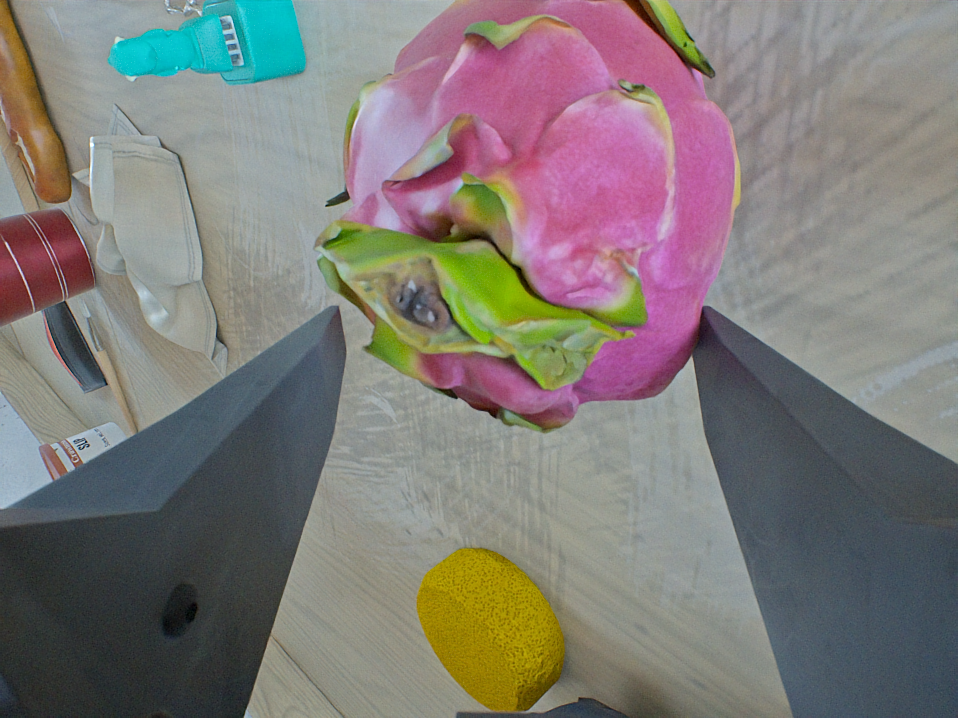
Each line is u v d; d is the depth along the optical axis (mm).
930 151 132
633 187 97
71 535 63
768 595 101
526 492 271
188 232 395
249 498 94
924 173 134
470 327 82
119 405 693
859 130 139
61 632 63
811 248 156
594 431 230
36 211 572
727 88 154
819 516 86
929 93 129
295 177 298
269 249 342
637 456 220
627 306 96
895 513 73
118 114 405
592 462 237
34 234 550
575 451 240
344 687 556
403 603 402
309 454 113
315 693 609
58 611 62
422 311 83
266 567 101
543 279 88
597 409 225
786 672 98
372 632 458
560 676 309
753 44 147
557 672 290
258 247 350
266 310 373
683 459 207
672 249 102
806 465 88
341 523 420
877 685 77
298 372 106
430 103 110
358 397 339
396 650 440
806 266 158
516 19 118
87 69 417
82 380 748
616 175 96
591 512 248
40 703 60
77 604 64
